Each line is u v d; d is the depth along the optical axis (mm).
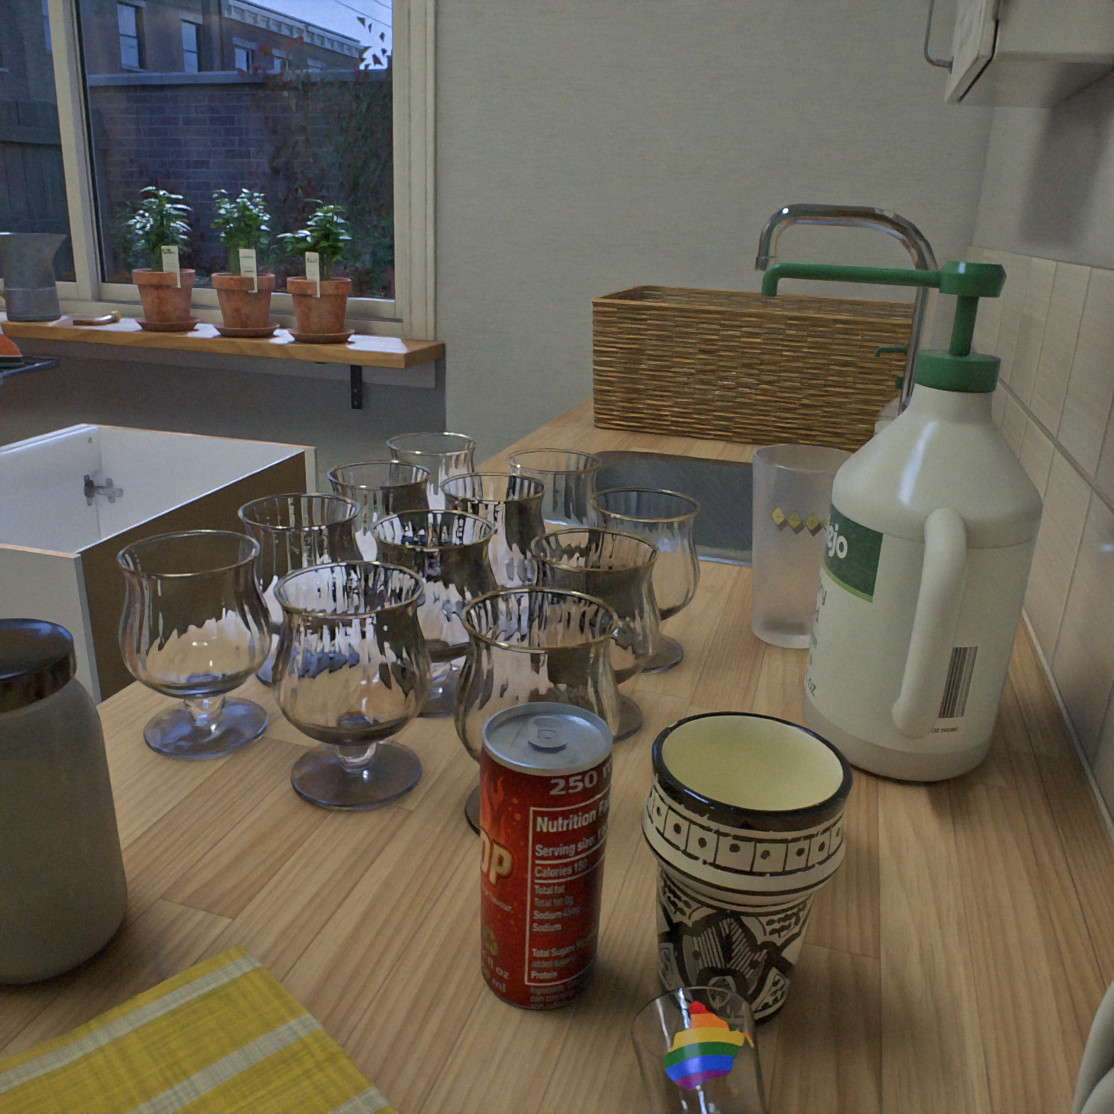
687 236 1822
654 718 645
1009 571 535
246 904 457
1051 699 692
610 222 1855
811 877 361
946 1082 374
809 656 634
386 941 438
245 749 587
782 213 1006
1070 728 644
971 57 837
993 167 1521
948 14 1581
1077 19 754
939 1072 378
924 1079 375
